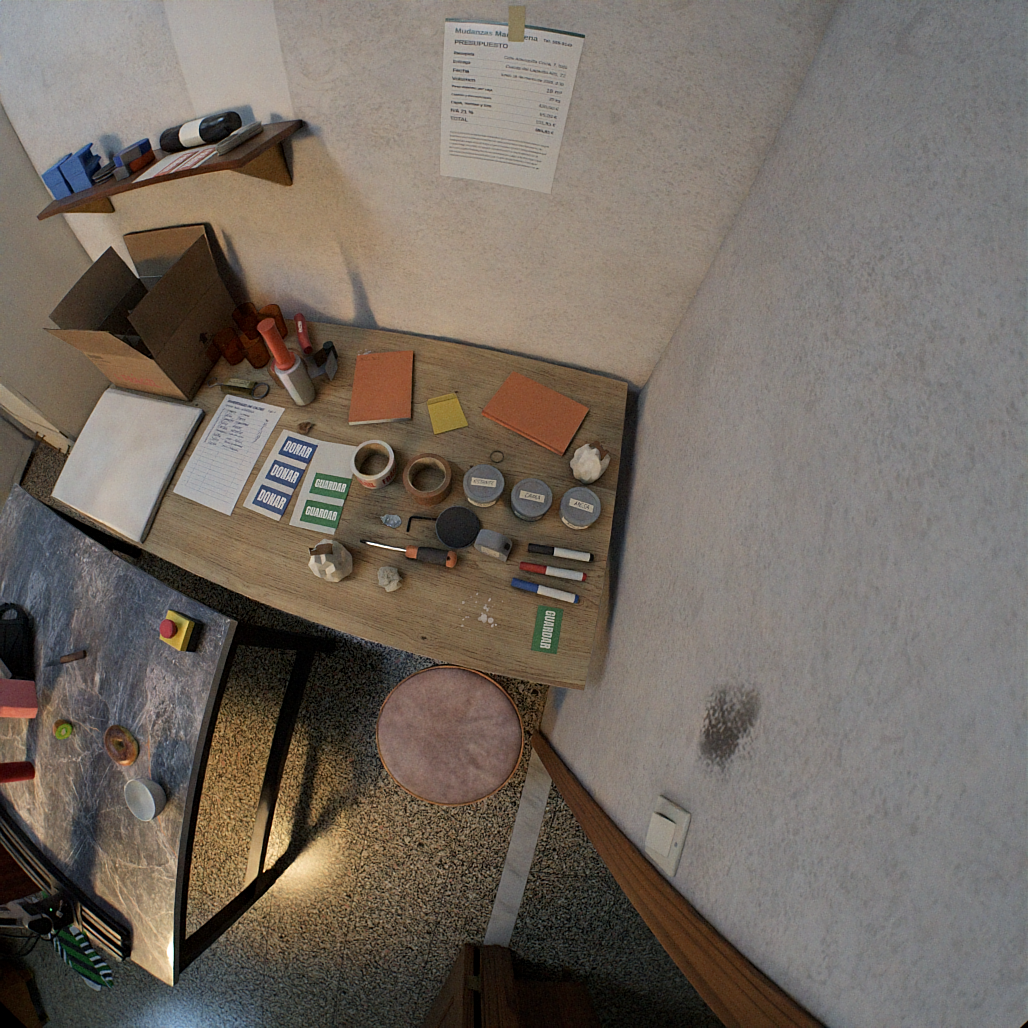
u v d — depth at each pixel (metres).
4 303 0.494
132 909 0.341
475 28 0.344
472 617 0.753
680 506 0.627
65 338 0.596
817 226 0.323
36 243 0.526
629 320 0.850
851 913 0.109
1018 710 0.083
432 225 0.711
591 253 0.713
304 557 0.759
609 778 0.570
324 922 0.894
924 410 0.191
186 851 0.494
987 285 0.128
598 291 0.797
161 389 0.829
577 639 0.755
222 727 1.167
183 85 0.362
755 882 0.197
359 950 0.858
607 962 0.917
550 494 0.823
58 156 0.391
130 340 0.799
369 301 0.940
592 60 0.374
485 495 0.810
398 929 0.931
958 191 0.132
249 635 0.789
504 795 1.219
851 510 0.256
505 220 0.680
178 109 0.408
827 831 0.166
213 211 0.674
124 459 0.764
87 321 0.687
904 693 0.160
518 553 0.812
